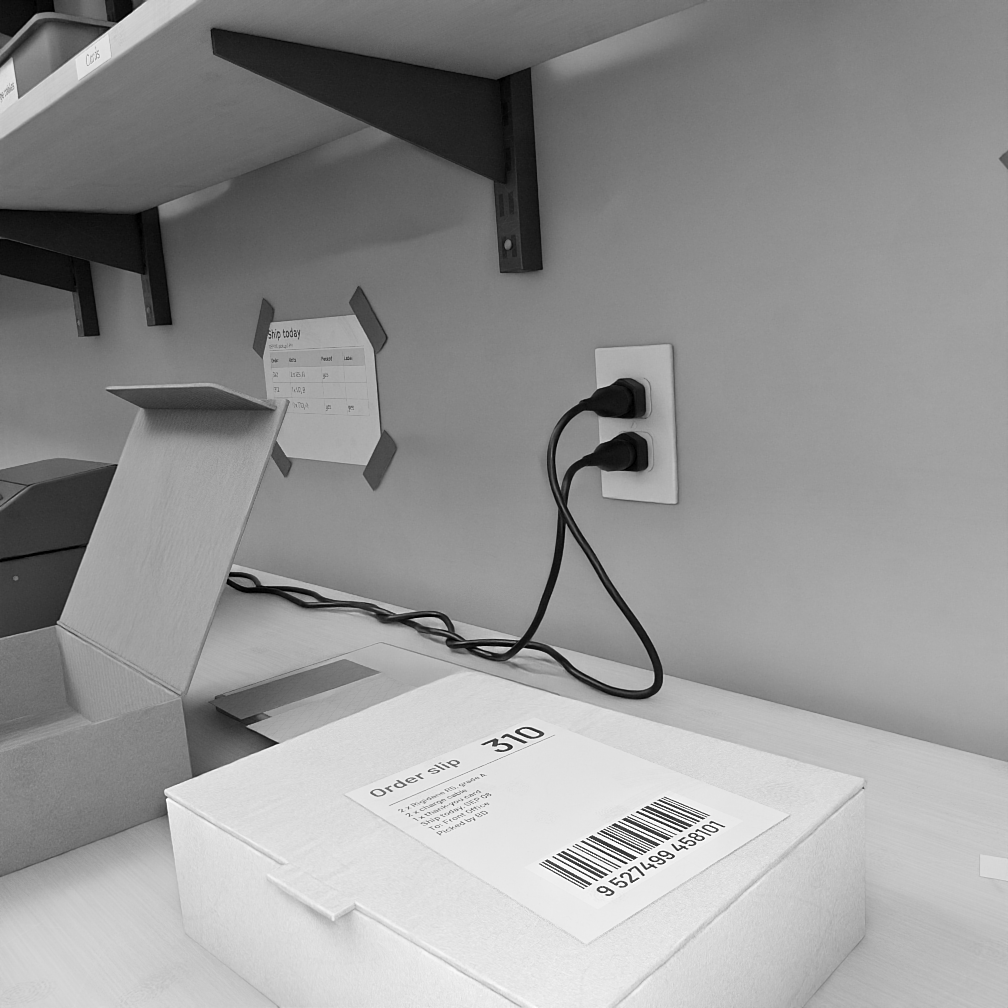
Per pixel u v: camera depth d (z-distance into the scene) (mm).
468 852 336
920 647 567
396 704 483
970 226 508
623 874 316
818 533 604
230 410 604
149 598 599
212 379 1180
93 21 734
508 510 817
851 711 608
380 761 417
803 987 343
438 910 304
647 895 303
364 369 935
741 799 360
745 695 640
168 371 1269
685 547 684
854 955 370
